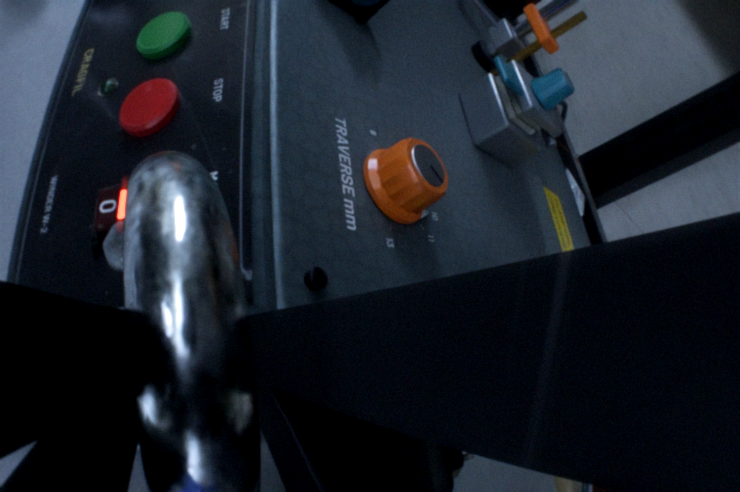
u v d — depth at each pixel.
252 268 0.113
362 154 0.157
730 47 0.609
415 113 0.197
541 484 0.325
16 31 0.168
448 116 0.220
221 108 0.134
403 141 0.150
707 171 0.621
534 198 0.261
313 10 0.172
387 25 0.214
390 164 0.147
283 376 0.051
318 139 0.144
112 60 0.153
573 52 0.830
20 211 0.132
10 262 0.124
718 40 0.624
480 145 0.226
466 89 0.235
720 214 0.598
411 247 0.157
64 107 0.147
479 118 0.226
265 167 0.125
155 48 0.145
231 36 0.147
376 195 0.149
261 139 0.128
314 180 0.136
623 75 0.747
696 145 0.522
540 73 0.700
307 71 0.154
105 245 0.086
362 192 0.149
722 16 0.621
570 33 0.840
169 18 0.151
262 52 0.142
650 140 0.570
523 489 0.307
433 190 0.148
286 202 0.124
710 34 0.635
